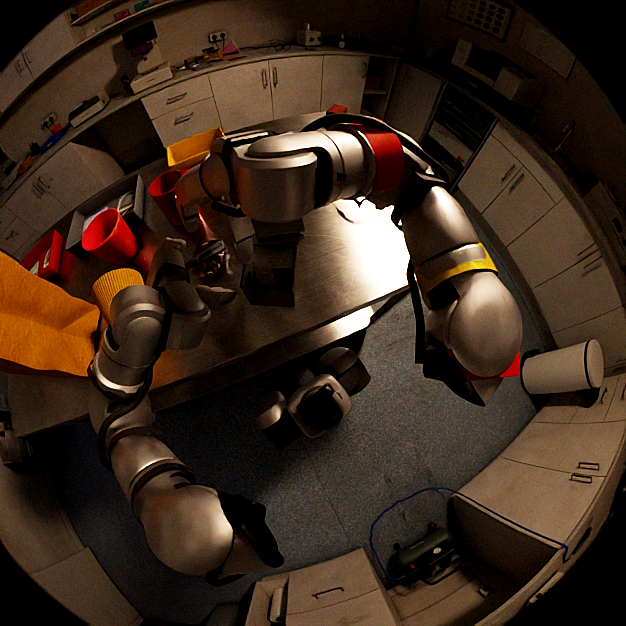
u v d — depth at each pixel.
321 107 1.516
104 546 0.734
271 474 1.024
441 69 0.982
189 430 1.100
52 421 0.299
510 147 0.887
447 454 1.013
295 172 0.115
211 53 0.929
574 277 0.791
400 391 1.155
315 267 0.403
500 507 0.550
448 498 0.912
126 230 0.375
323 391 0.419
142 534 0.835
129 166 1.612
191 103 1.129
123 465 0.136
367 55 1.085
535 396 1.067
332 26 1.086
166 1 0.410
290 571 0.795
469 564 0.573
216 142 0.135
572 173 0.661
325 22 1.038
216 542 0.091
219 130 0.484
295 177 0.118
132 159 1.675
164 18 0.616
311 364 1.197
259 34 1.057
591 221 0.536
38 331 0.227
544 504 0.360
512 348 0.118
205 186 0.173
